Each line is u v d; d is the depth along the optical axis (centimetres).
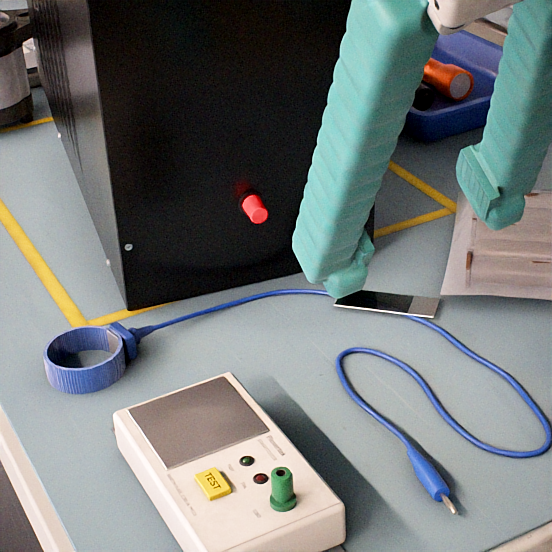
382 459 69.4
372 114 48.7
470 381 75.7
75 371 76.0
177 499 62.6
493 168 66.0
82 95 83.3
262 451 65.7
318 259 63.6
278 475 61.1
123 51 73.2
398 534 63.7
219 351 80.5
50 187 105.4
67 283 90.0
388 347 79.7
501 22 131.0
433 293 85.5
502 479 67.2
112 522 65.9
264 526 60.3
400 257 90.5
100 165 82.0
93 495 68.0
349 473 68.4
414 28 43.3
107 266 91.9
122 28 72.3
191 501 62.4
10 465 72.6
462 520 64.4
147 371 78.9
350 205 57.7
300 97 79.9
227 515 61.2
